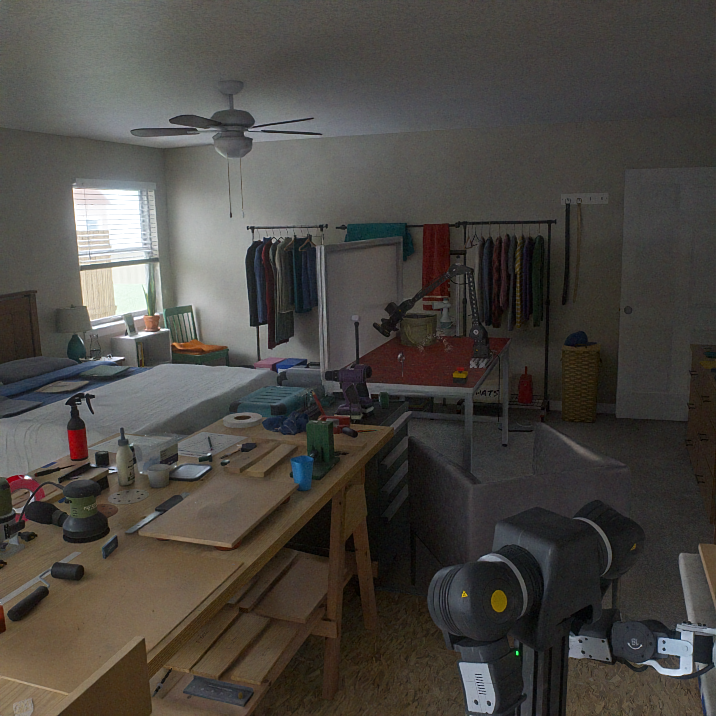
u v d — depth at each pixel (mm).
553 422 5978
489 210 6234
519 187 6116
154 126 5520
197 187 7125
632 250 5746
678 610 3096
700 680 1493
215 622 2502
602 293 6052
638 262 5757
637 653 1163
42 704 1274
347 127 5929
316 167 6680
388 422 3226
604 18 2738
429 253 6309
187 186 7159
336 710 2525
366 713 2506
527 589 1003
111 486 2353
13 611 1544
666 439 5447
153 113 4864
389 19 2706
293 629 2449
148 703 1337
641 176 5624
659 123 5668
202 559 1817
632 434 5595
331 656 2585
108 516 2106
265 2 2450
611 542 1120
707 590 1836
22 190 5476
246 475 2429
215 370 5054
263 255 6426
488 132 6116
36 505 2017
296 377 4752
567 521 1086
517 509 2688
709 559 1922
